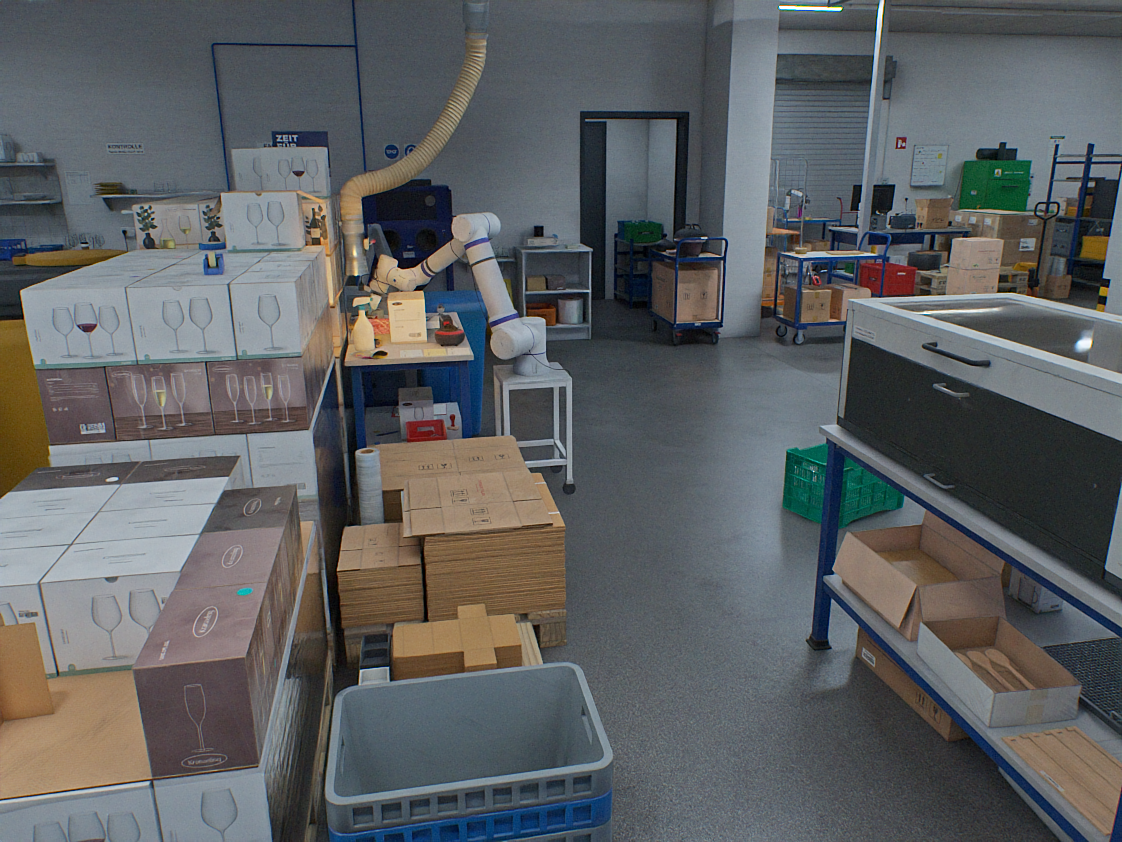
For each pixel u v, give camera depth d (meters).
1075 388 1.856
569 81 8.240
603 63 8.253
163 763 1.586
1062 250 11.732
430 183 7.913
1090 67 13.410
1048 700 2.219
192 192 7.766
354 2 7.693
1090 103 13.585
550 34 8.086
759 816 2.331
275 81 7.754
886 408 2.598
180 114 7.684
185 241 3.690
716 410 6.080
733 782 2.458
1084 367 1.867
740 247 8.310
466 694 2.084
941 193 13.540
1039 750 2.132
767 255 9.621
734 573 3.694
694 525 4.179
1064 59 13.289
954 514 2.237
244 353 2.651
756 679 2.943
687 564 3.779
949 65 12.964
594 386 6.742
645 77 8.365
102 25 7.374
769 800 2.388
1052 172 11.750
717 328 8.531
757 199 8.204
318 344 3.202
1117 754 2.122
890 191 10.617
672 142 9.559
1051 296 10.748
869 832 2.273
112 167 7.702
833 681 2.929
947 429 2.309
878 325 2.614
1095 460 1.814
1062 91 13.435
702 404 6.231
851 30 12.498
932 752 2.577
